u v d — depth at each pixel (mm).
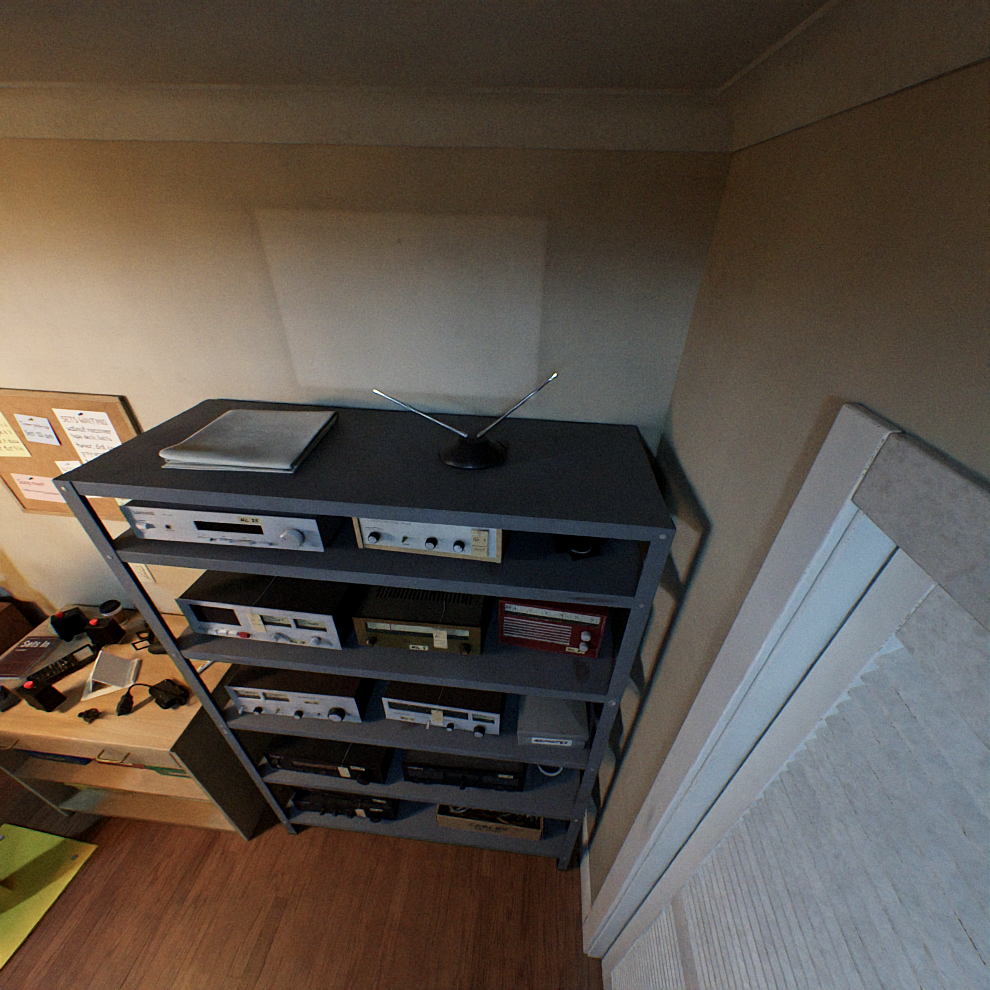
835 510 444
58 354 1196
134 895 1671
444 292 1007
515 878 1744
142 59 661
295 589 1134
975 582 300
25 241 1036
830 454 458
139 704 1469
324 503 802
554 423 1128
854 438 425
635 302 979
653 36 521
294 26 525
